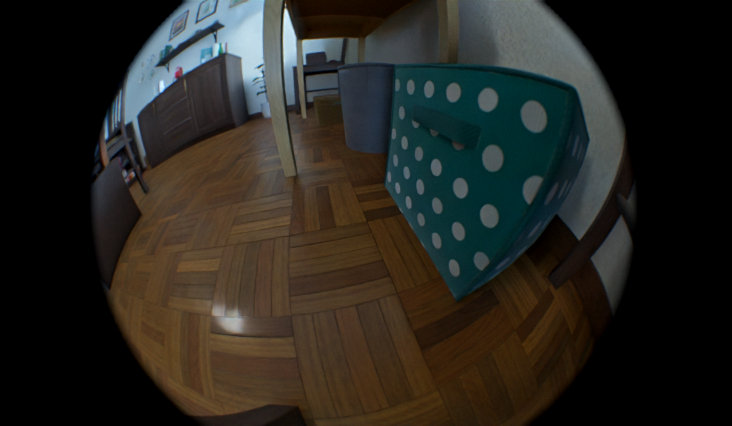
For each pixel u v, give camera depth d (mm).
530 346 88
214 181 406
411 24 408
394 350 132
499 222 107
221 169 473
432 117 153
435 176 182
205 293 153
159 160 902
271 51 197
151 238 197
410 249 236
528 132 66
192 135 998
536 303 133
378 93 376
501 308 148
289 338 136
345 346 136
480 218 127
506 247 100
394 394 91
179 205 312
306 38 684
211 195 345
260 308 159
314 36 689
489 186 112
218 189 367
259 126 1043
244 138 797
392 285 194
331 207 307
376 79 348
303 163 455
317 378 105
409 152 230
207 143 946
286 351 124
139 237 182
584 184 110
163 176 550
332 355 127
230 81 921
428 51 417
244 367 94
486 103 92
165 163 843
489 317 143
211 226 258
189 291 145
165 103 588
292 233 257
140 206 307
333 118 803
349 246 241
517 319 128
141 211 279
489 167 108
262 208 304
